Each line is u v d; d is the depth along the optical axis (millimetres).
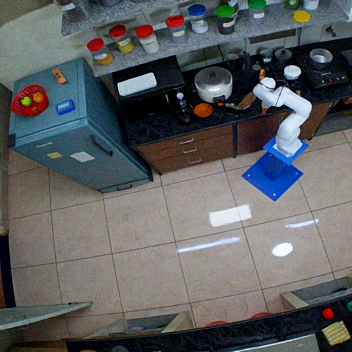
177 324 1694
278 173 2232
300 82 1787
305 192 2327
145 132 1861
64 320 2284
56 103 1510
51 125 1456
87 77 1604
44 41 1457
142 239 2443
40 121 1484
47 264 2515
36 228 2677
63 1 1040
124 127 2141
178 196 2529
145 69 1734
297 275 2096
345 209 2207
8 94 3359
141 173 2307
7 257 2616
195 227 2397
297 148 1668
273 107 1755
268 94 1287
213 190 2489
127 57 1509
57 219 2669
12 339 2130
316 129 2249
